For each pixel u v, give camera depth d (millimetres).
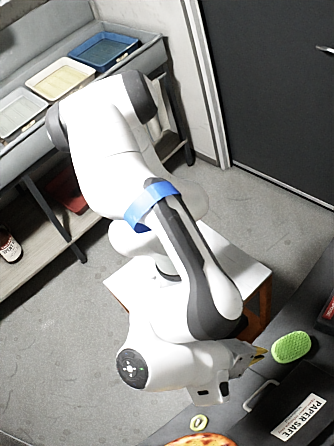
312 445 489
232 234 2020
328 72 1454
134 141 627
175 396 1369
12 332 1820
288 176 2050
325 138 1674
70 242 1994
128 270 1209
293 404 576
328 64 1431
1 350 1727
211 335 451
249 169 2293
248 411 616
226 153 2331
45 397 1461
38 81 2111
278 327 809
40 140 1675
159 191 545
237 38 1747
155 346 477
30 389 1507
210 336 451
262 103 1880
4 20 1990
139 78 712
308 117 1689
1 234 1859
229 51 1840
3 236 1861
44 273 2121
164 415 1294
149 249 885
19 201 2329
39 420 1341
